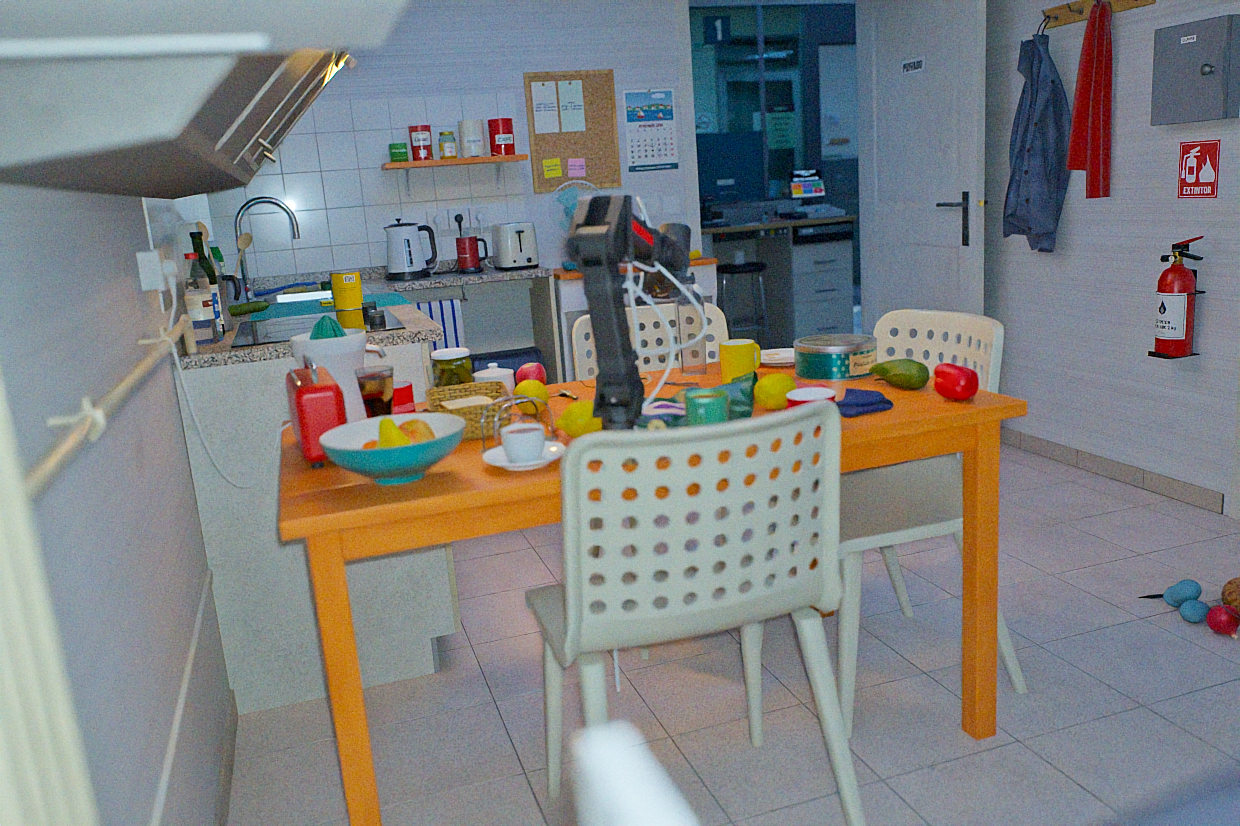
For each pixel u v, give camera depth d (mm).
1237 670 2320
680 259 1883
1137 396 3567
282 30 782
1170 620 2587
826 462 1648
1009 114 3987
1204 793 437
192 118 1014
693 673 2497
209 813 1885
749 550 1597
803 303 6513
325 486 1715
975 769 2019
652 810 391
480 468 1755
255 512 2378
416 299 4178
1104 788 1929
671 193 4517
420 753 2229
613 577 1571
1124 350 3594
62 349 1276
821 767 2065
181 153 1206
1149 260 3434
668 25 4365
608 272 1625
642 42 4343
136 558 1551
